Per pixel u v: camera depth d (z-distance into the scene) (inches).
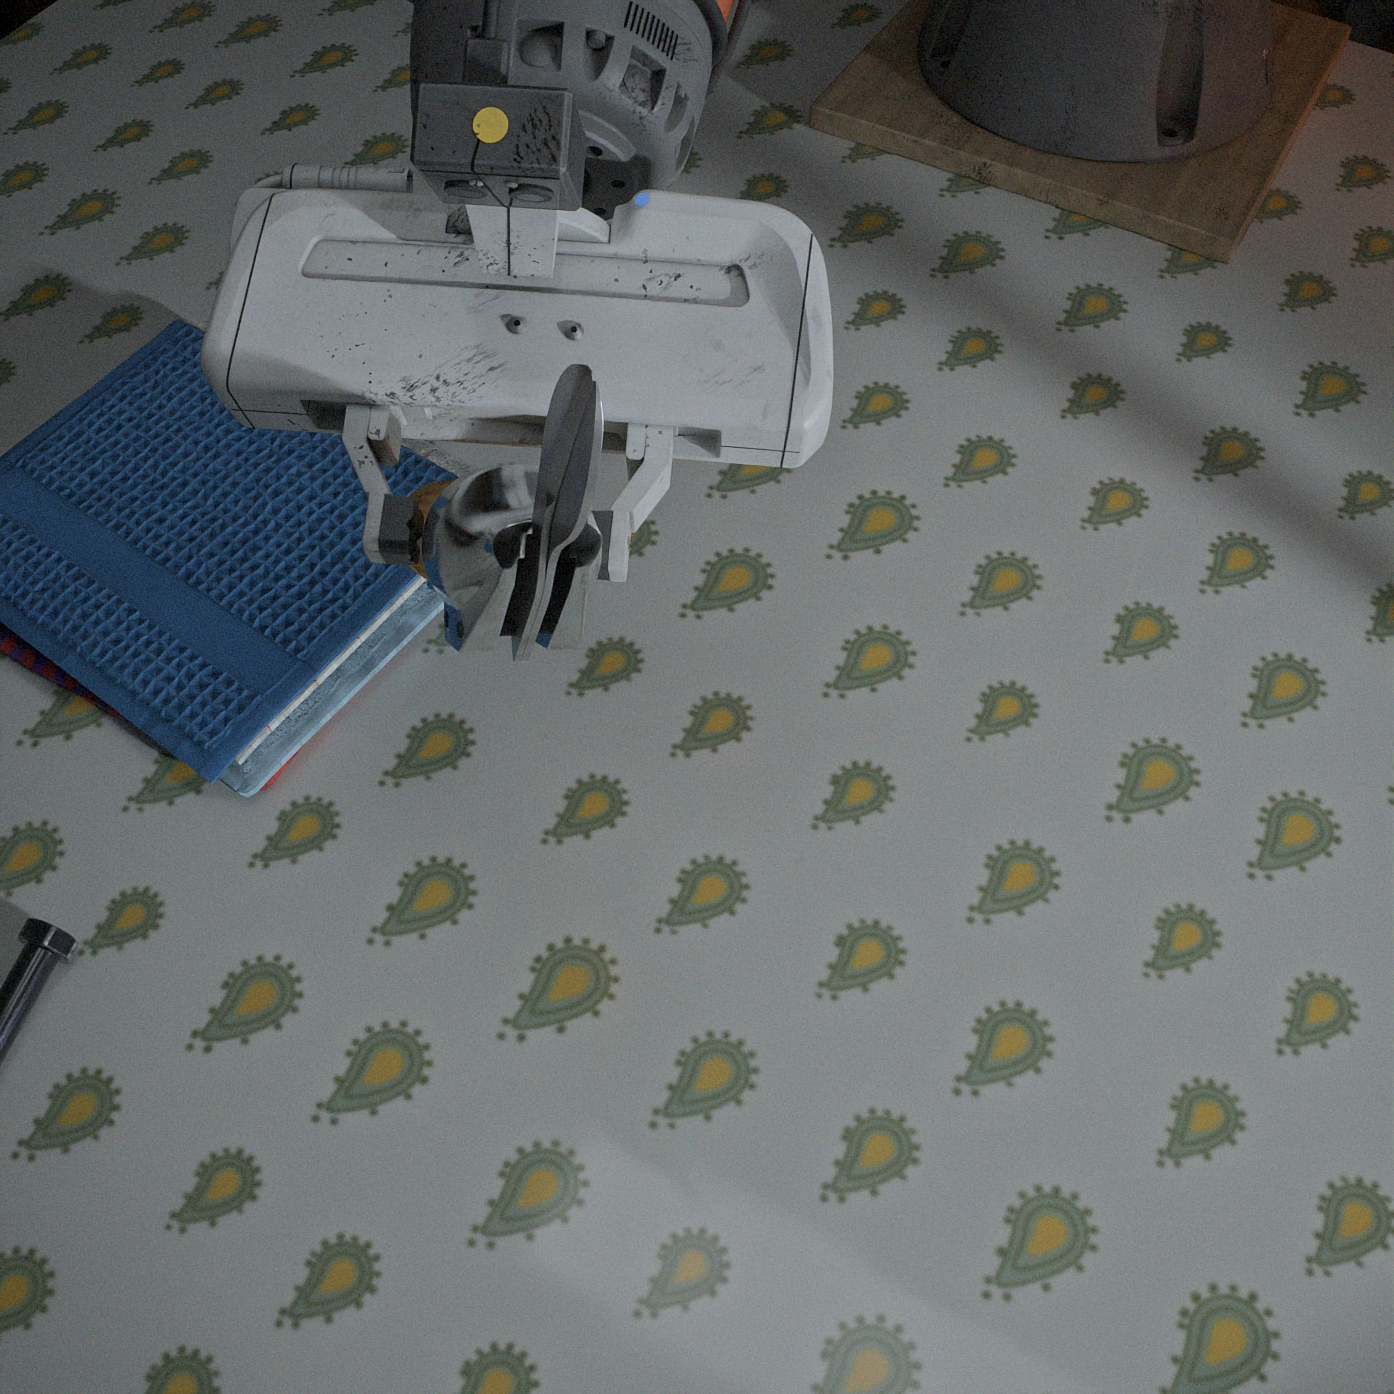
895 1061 22.18
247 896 24.24
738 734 25.66
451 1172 21.49
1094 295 31.83
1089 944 23.13
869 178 34.50
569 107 14.05
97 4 41.30
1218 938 23.08
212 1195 21.39
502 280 17.16
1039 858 24.04
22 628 26.51
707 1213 21.00
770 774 25.17
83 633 26.19
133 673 25.61
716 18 17.71
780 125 35.88
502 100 14.01
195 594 26.57
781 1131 21.65
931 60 35.36
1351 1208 20.55
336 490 27.88
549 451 12.99
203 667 25.60
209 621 26.19
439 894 24.13
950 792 24.82
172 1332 20.27
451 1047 22.60
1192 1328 19.74
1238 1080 21.74
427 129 14.06
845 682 26.19
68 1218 21.24
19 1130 22.04
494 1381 19.78
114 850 24.84
